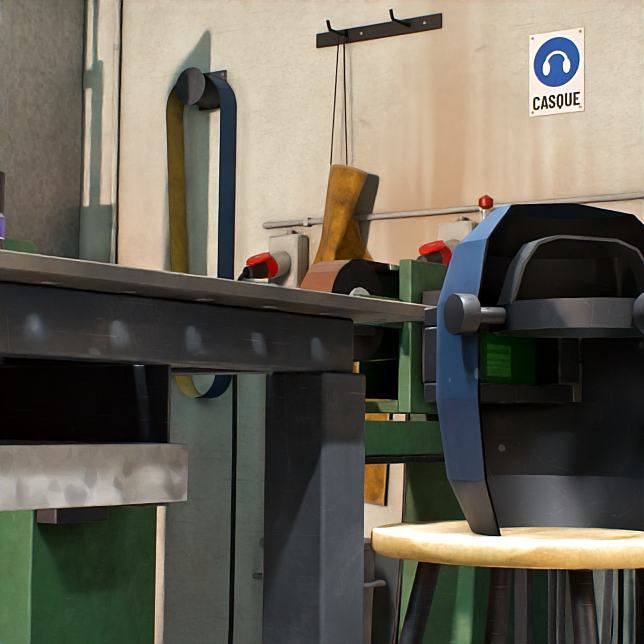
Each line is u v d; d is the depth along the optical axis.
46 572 3.244
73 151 4.705
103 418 1.500
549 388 1.546
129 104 4.631
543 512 1.516
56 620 3.263
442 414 1.424
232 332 1.488
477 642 3.202
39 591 3.226
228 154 4.329
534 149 3.821
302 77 4.257
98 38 4.725
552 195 3.783
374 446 2.935
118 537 3.429
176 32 4.540
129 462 1.362
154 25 4.593
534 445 1.548
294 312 1.579
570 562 1.298
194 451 4.394
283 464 1.620
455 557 1.327
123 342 1.361
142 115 4.597
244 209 4.346
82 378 1.520
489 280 1.536
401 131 4.054
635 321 1.312
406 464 3.659
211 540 4.336
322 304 1.492
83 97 4.746
